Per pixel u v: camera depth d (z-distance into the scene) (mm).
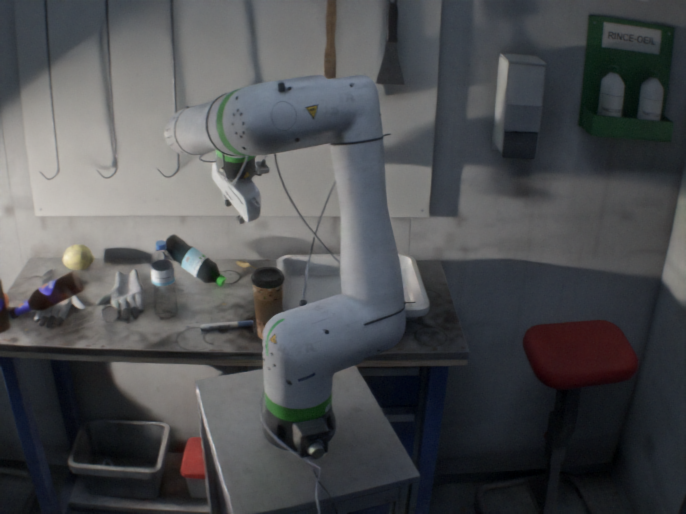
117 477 2157
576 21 1849
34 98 1893
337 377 1592
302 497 1268
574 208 2095
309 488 1289
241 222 1855
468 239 2132
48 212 2044
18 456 2484
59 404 2374
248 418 1461
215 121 1325
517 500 2462
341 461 1355
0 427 2424
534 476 2518
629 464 2384
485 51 1890
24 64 1849
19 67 1851
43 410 2387
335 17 1781
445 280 2051
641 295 2233
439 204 2083
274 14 1821
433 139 1978
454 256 2156
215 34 1839
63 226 2086
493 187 2062
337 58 1876
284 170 2009
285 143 1243
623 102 1943
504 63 1841
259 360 1738
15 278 2159
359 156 1327
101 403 2372
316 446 1316
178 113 1591
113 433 2332
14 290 1944
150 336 1770
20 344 1711
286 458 1359
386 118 1950
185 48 1853
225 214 2062
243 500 1256
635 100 1940
